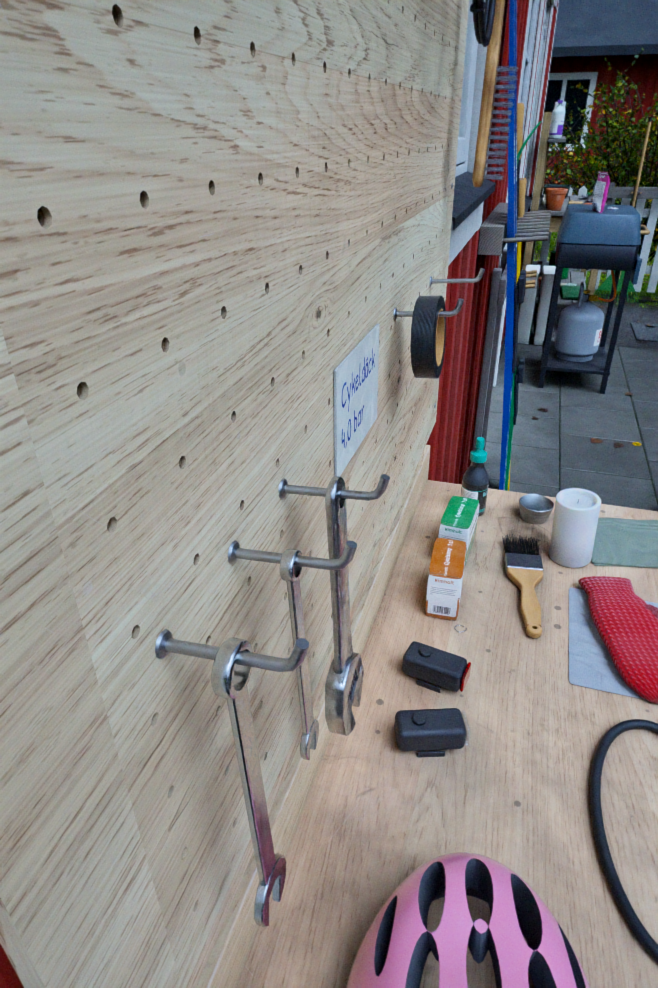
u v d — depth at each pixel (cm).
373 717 69.1
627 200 559.7
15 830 19.6
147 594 25.1
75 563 20.6
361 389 52.9
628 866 54.9
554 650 77.6
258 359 32.3
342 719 43.2
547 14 418.7
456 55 75.2
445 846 56.6
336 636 41.8
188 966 34.9
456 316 140.4
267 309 32.5
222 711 34.4
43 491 18.7
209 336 27.0
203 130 24.2
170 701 28.4
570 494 91.2
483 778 62.5
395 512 80.1
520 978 38.4
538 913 42.8
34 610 19.0
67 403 19.1
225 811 37.0
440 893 49.6
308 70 33.2
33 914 21.1
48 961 22.3
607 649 77.5
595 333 384.0
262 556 31.9
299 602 33.1
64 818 22.0
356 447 54.1
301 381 39.0
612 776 62.5
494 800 60.4
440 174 76.3
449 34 69.1
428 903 45.2
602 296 602.6
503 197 228.1
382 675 74.4
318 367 41.9
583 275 570.6
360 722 68.5
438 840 57.1
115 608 23.1
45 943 22.0
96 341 20.0
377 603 82.7
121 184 20.1
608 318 410.7
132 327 21.7
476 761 64.2
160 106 21.4
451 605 81.2
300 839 57.3
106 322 20.3
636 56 671.7
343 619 41.2
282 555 31.4
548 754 64.8
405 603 85.6
